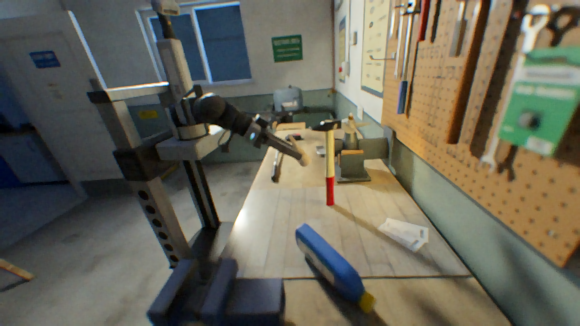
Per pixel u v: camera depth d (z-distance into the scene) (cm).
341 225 65.9
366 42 124.9
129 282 155.9
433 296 44.4
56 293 153.0
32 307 144.7
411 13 61.1
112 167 259.4
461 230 52.8
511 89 33.5
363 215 69.3
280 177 99.5
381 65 102.1
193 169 139.1
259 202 81.5
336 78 264.3
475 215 47.8
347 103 198.8
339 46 222.2
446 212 58.4
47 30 197.2
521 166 34.4
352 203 75.7
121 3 260.7
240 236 65.5
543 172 31.2
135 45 280.4
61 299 148.2
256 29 265.3
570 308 30.7
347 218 68.6
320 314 43.2
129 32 274.1
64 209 260.2
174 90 116.1
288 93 231.1
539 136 27.8
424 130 63.1
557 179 29.4
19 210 267.9
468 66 39.4
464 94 41.3
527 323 37.2
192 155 101.3
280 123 251.5
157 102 312.4
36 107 227.8
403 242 57.6
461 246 53.1
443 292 45.0
